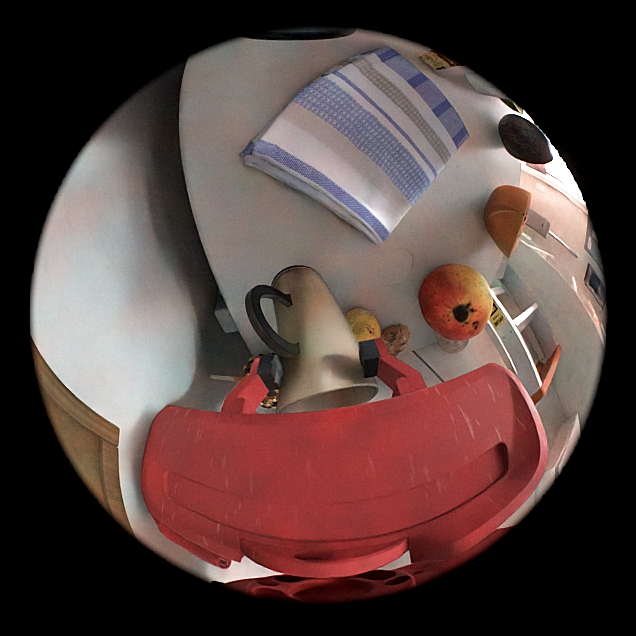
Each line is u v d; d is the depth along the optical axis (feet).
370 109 0.268
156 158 0.325
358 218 0.494
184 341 0.639
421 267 0.788
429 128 0.299
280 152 0.329
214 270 0.585
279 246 0.588
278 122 0.266
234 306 0.707
